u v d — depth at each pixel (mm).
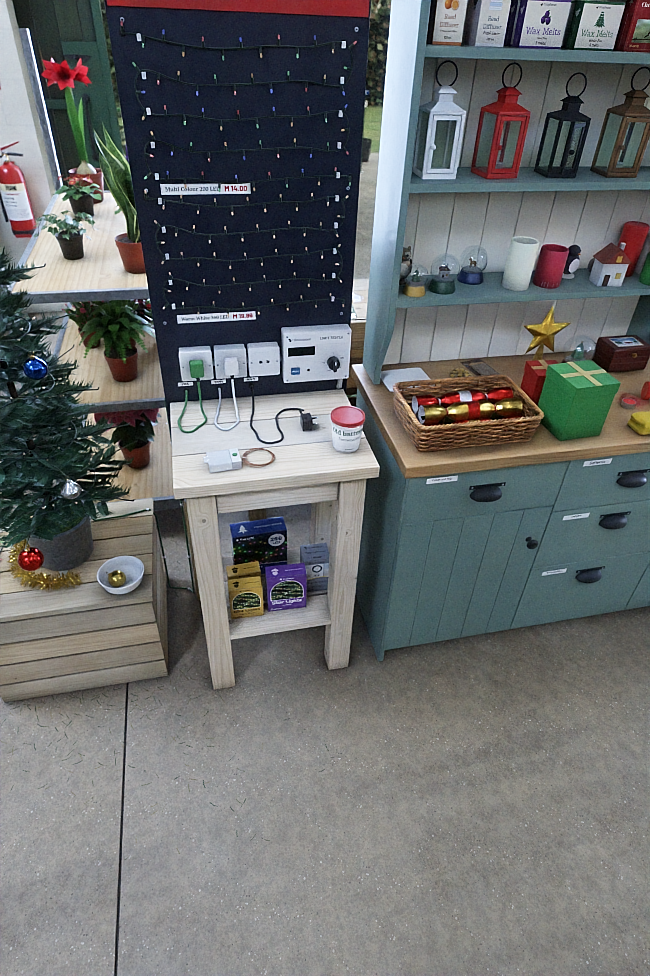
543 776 1755
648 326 1923
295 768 1746
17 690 1846
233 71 1233
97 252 2137
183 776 1716
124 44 1169
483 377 1680
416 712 1900
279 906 1477
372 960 1401
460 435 1508
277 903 1482
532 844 1610
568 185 1478
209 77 1231
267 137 1321
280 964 1388
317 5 1193
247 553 1907
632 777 1763
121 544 1872
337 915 1467
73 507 1622
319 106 1306
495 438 1545
